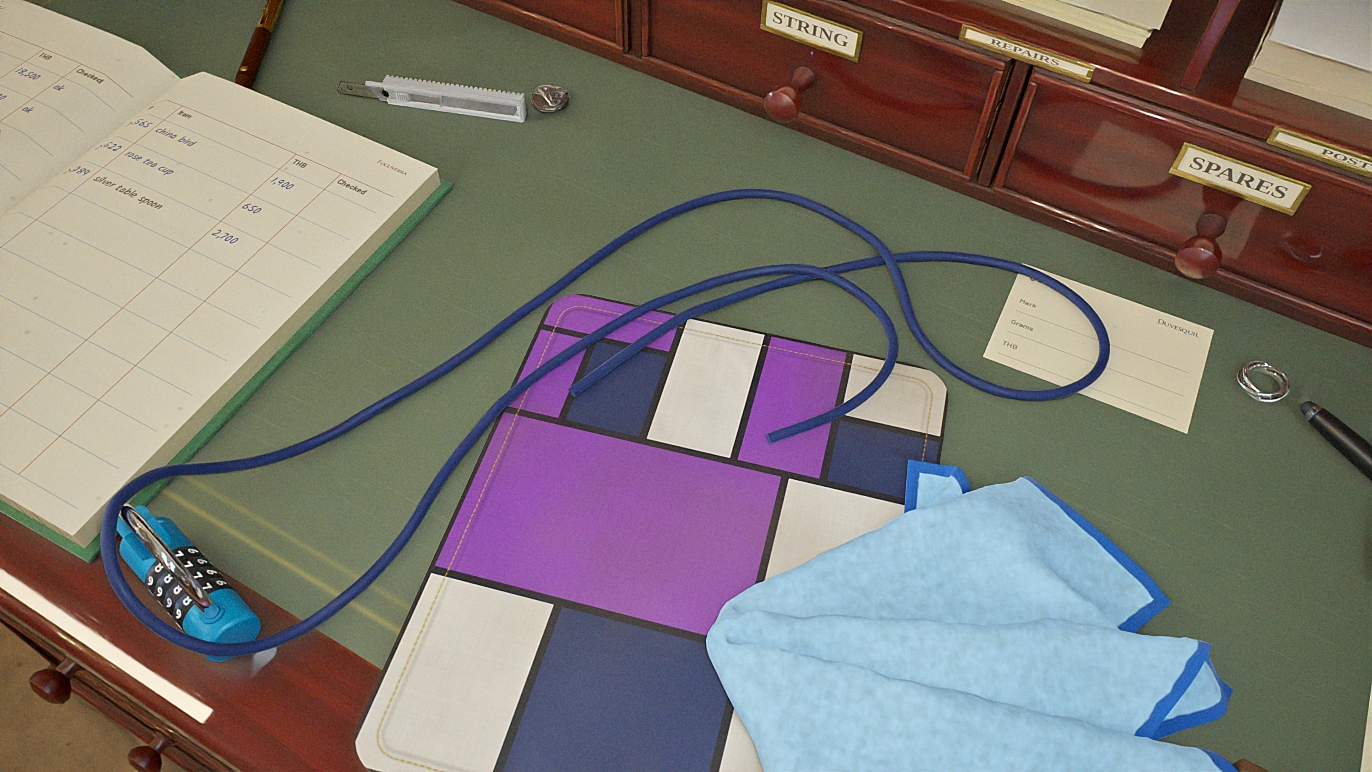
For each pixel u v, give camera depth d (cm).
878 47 57.9
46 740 116.8
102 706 110.7
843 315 56.3
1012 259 59.1
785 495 49.3
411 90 64.7
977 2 55.3
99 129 63.2
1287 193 51.8
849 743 40.6
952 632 43.1
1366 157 48.6
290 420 51.5
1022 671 42.7
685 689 43.6
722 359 54.1
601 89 67.3
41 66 64.6
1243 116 50.3
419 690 43.4
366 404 52.2
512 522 48.2
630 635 45.0
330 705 43.2
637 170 62.8
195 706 43.0
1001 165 58.9
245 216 57.5
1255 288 56.1
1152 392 53.6
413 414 51.9
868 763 40.3
